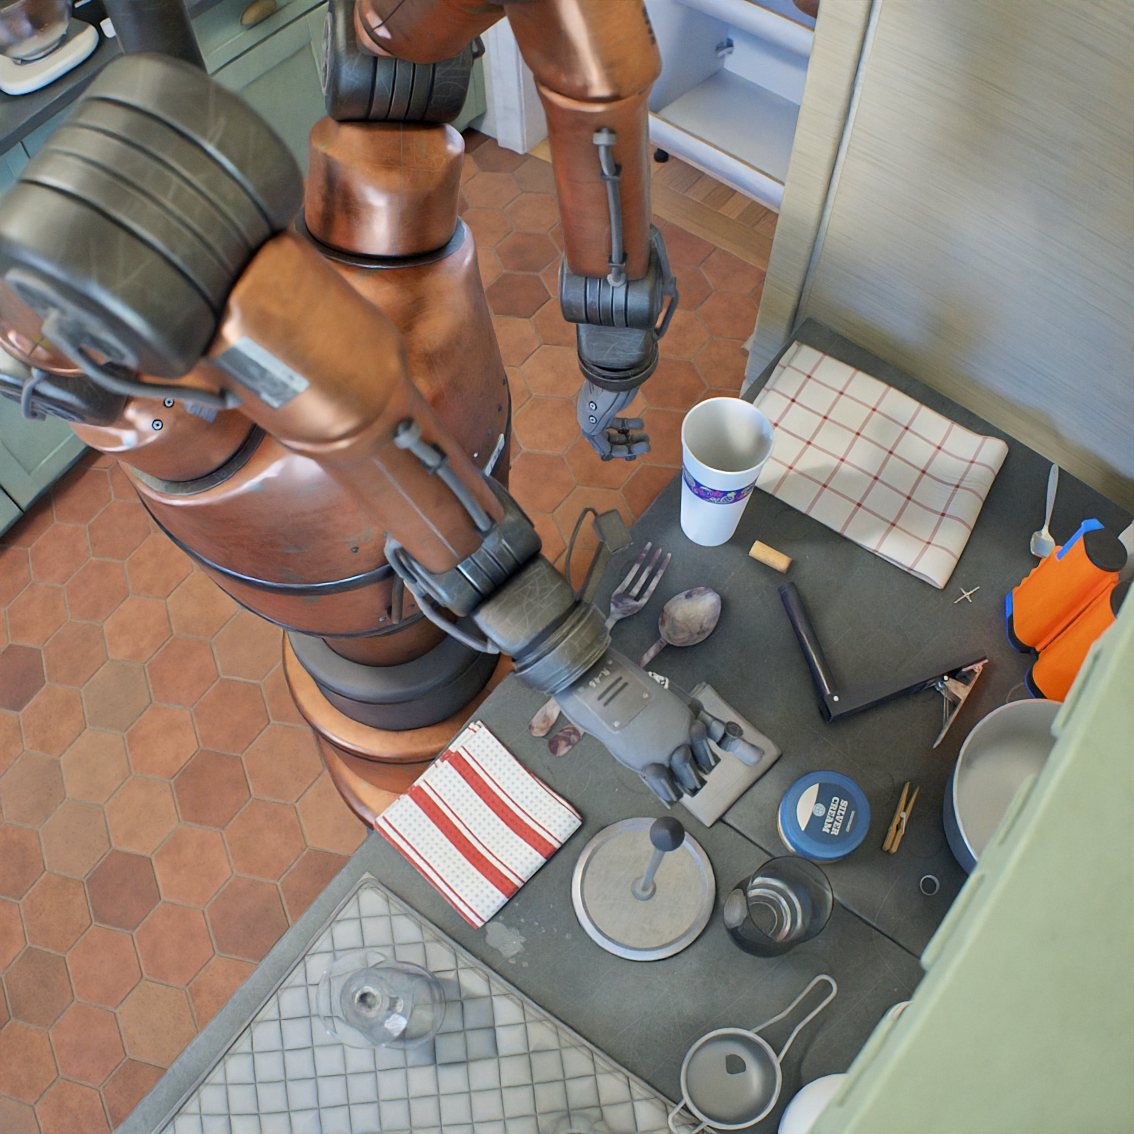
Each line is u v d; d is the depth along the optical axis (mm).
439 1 512
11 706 1951
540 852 885
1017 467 1074
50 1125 1553
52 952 1713
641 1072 803
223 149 293
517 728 954
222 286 315
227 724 1923
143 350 310
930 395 1123
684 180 2601
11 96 1518
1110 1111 245
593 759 937
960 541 1018
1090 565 801
